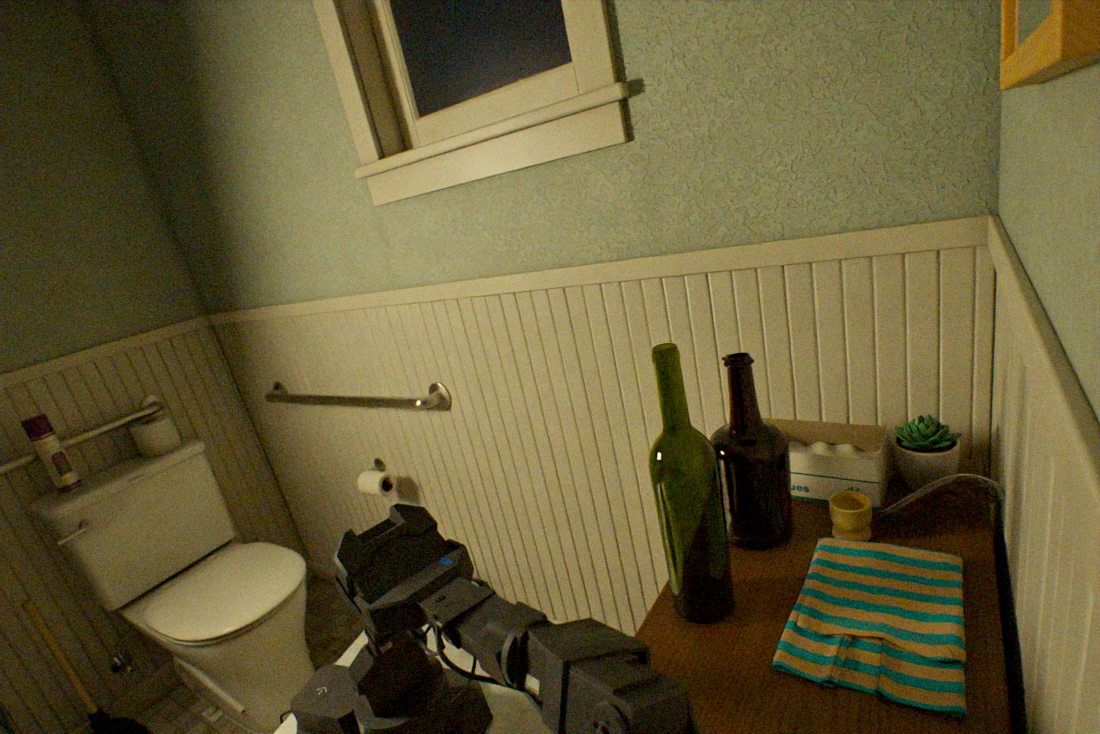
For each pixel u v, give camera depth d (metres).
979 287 0.842
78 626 1.763
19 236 1.640
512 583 1.731
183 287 2.007
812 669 0.566
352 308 1.604
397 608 0.474
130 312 1.875
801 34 0.837
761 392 1.084
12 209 1.625
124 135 1.854
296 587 1.583
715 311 1.070
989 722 0.486
